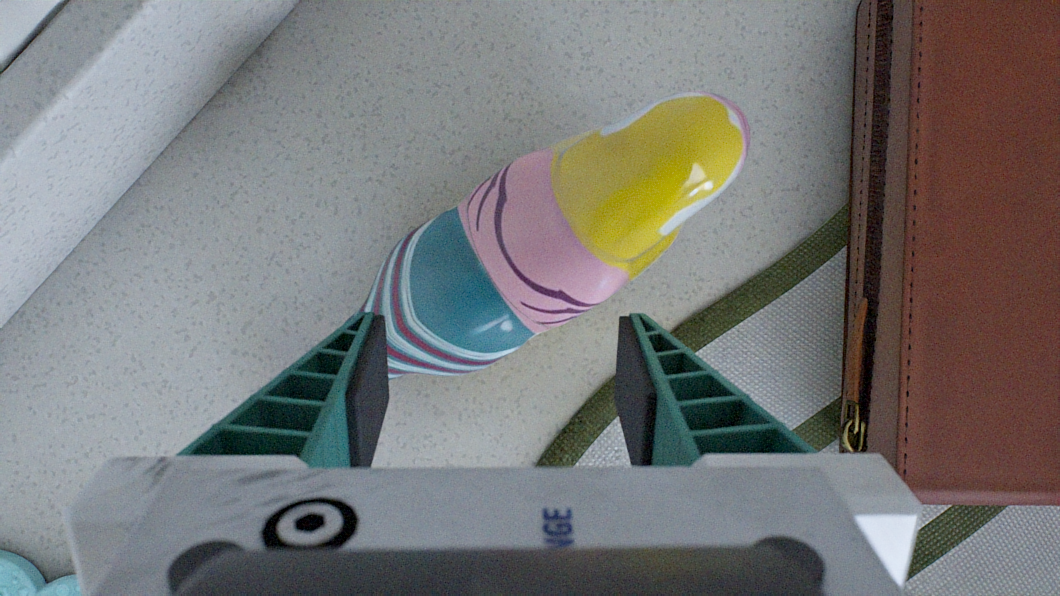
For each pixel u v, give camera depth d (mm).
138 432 240
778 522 73
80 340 240
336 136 246
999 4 221
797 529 72
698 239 253
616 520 72
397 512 73
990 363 218
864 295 239
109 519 88
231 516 72
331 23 247
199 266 243
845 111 257
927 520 255
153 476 94
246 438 111
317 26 246
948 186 219
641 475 79
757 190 255
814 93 257
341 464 124
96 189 224
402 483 77
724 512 74
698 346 251
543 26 251
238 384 243
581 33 252
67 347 239
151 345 241
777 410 253
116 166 224
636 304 252
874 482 95
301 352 244
